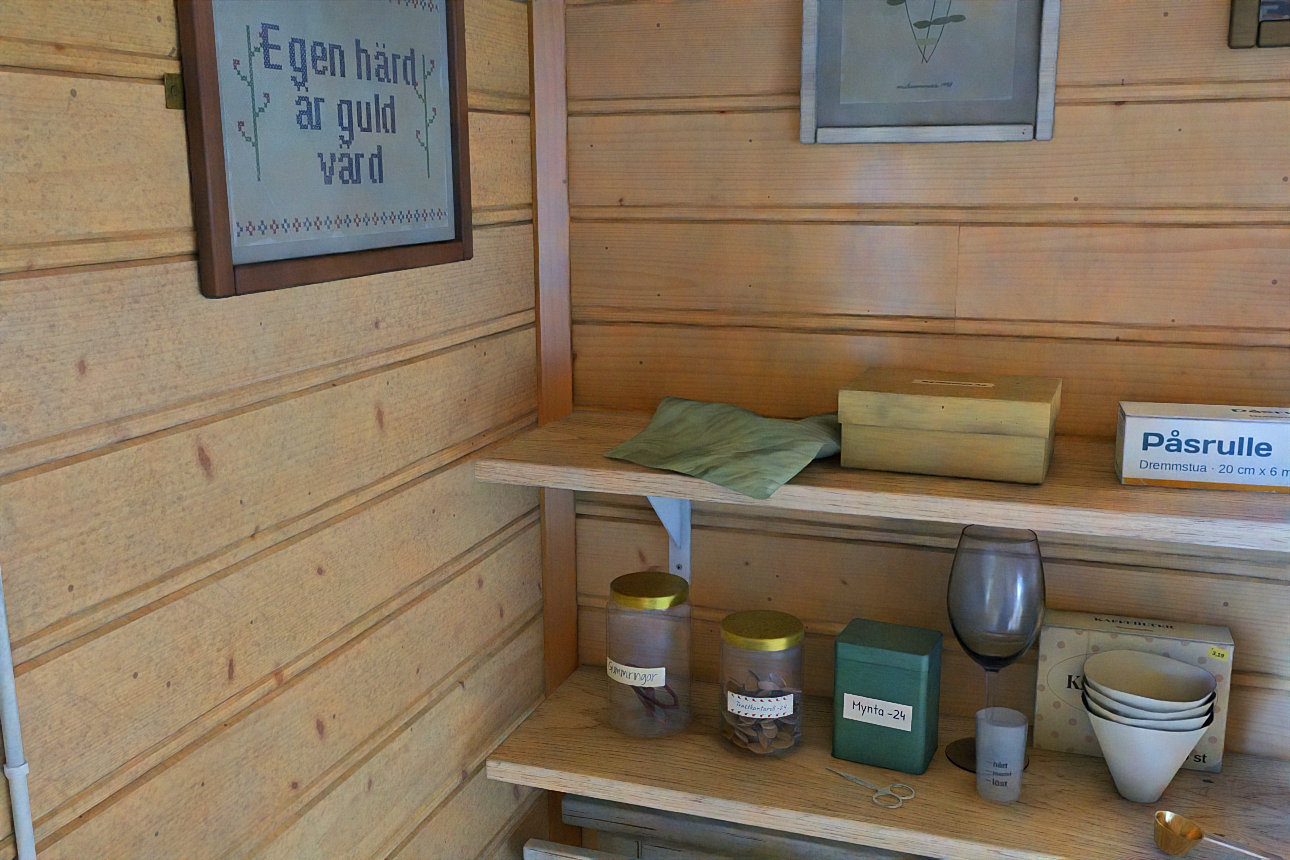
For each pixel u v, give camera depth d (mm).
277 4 850
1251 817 1065
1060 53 1112
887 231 1196
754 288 1252
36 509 689
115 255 734
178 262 784
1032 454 1003
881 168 1186
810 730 1234
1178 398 1138
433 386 1109
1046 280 1156
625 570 1368
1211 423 981
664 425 1142
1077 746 1178
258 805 902
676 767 1160
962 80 1137
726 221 1252
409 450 1076
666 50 1233
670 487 1056
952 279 1184
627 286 1298
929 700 1138
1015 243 1158
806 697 1311
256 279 832
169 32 763
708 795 1108
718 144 1235
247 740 884
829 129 1178
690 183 1253
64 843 725
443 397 1128
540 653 1381
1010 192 1151
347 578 995
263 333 871
